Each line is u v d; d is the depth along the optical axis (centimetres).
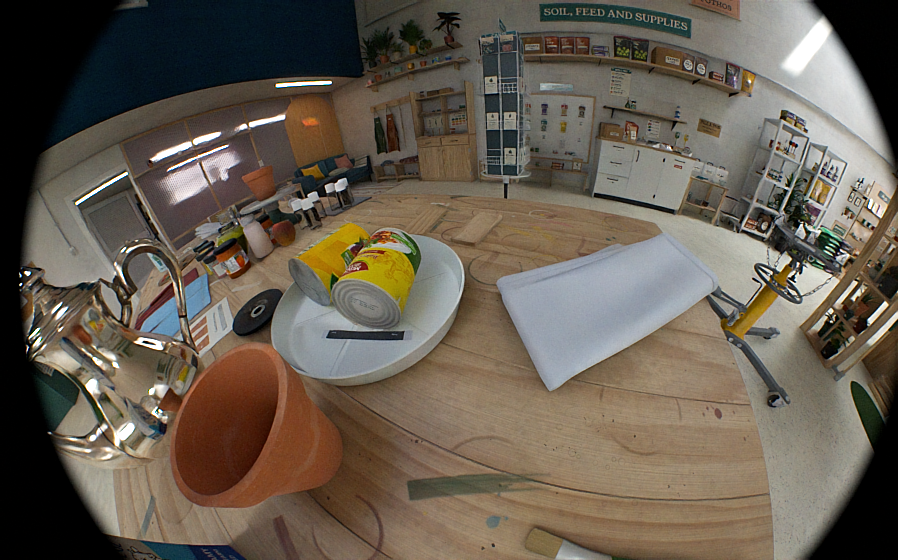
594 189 267.0
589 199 272.0
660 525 6.0
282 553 5.3
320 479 9.3
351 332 21.0
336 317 23.8
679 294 15.2
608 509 8.1
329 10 176.5
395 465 12.1
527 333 18.5
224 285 32.9
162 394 6.7
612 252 23.8
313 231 48.9
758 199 152.7
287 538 6.3
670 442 10.3
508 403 15.7
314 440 9.2
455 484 11.0
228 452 7.0
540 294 20.5
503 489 10.6
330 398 16.2
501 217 42.3
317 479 9.0
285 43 157.3
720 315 87.7
